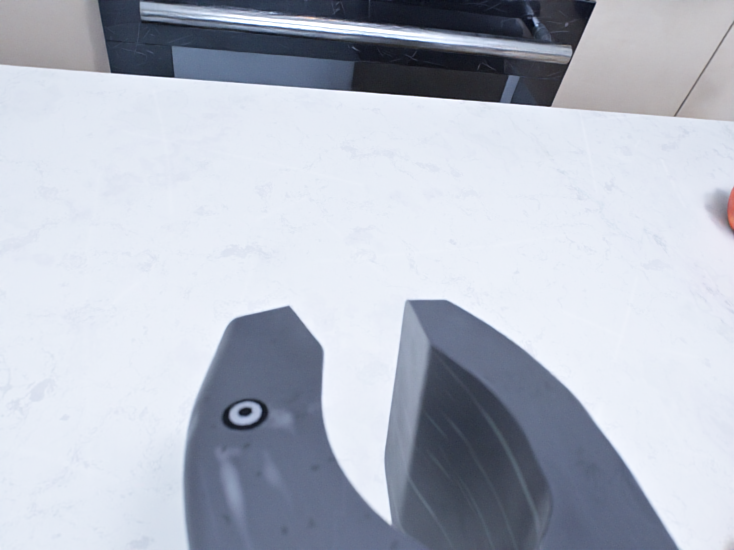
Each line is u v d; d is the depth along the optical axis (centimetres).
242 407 9.4
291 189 37.4
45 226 31.2
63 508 22.5
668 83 84.7
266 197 36.4
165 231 32.8
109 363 26.9
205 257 32.2
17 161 33.8
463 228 38.7
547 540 7.8
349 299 32.6
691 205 46.7
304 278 32.8
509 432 10.0
